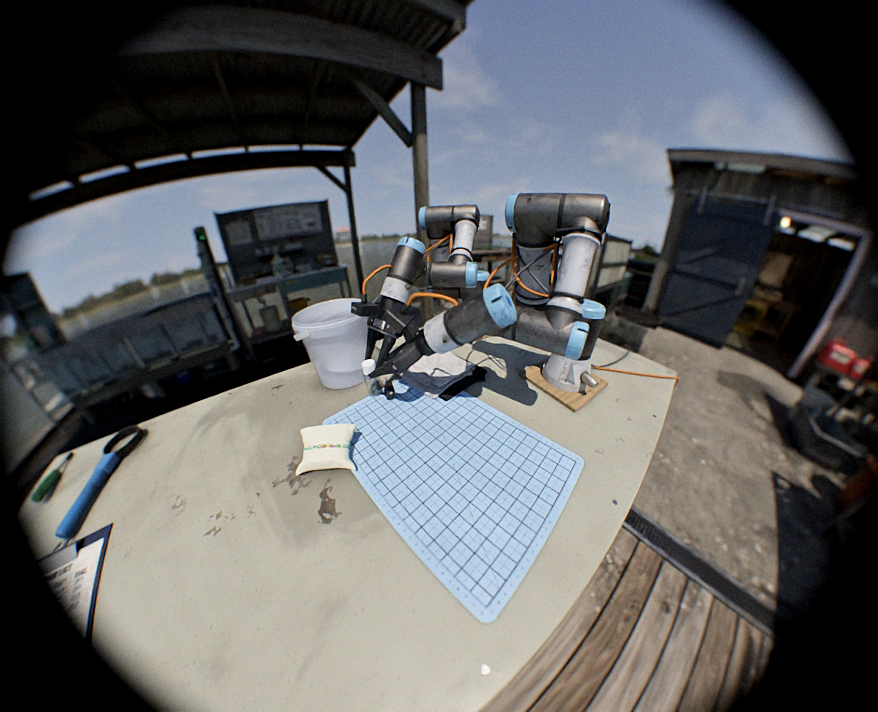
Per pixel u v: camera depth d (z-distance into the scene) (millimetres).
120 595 109
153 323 1418
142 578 139
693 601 487
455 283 518
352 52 723
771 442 1005
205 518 237
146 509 219
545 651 490
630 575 653
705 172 1810
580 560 216
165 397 1670
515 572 214
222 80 734
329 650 141
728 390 1605
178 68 579
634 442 365
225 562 195
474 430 422
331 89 1301
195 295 2044
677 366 2044
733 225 1773
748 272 1801
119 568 134
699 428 1277
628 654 417
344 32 643
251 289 1993
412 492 314
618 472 317
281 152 1995
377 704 105
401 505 296
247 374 2074
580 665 429
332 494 306
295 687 105
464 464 357
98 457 266
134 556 156
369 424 437
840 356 991
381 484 325
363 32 682
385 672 130
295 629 152
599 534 240
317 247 2685
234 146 1696
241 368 2181
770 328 2649
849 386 914
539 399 495
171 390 1778
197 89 777
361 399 506
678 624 441
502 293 290
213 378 1999
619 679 359
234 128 1439
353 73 856
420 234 1562
